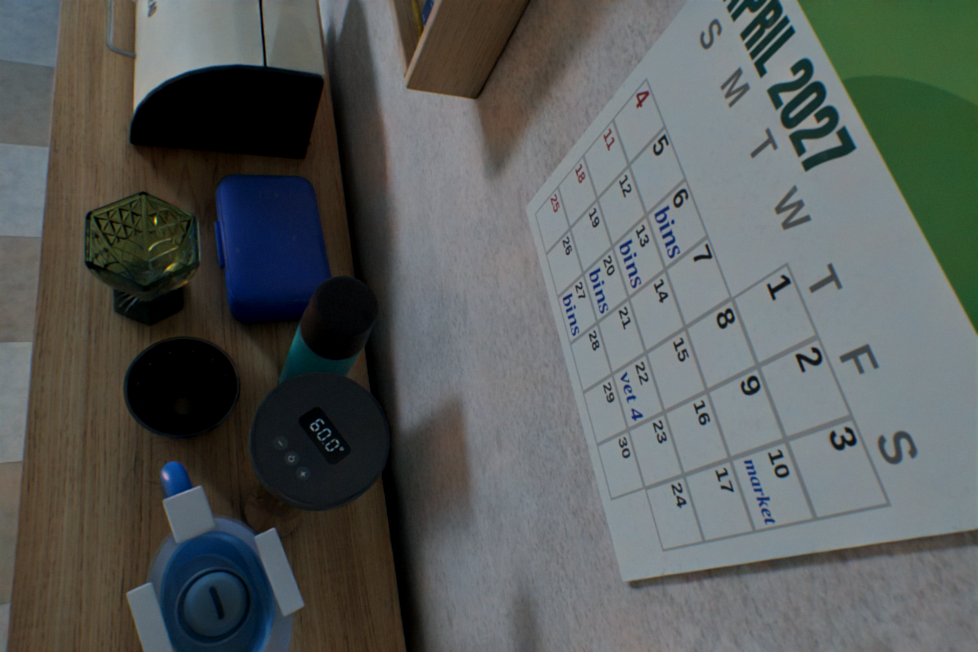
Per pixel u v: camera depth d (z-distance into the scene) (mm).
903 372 258
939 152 244
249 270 826
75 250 822
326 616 755
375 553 808
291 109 918
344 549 796
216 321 856
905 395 257
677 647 385
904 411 257
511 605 579
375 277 960
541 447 528
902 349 258
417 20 577
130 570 698
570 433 489
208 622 540
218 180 949
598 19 449
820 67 289
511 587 579
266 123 933
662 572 389
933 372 247
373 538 815
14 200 1679
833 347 285
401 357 854
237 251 831
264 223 864
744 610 339
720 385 346
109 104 931
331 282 651
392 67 876
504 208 582
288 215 884
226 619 546
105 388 767
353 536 807
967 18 235
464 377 668
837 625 290
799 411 302
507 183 577
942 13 243
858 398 275
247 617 583
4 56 1843
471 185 647
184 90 847
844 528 282
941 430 245
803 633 306
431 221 748
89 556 689
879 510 267
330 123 1079
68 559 681
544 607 526
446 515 718
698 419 361
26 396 1497
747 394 330
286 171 1003
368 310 654
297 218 888
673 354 379
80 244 828
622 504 424
